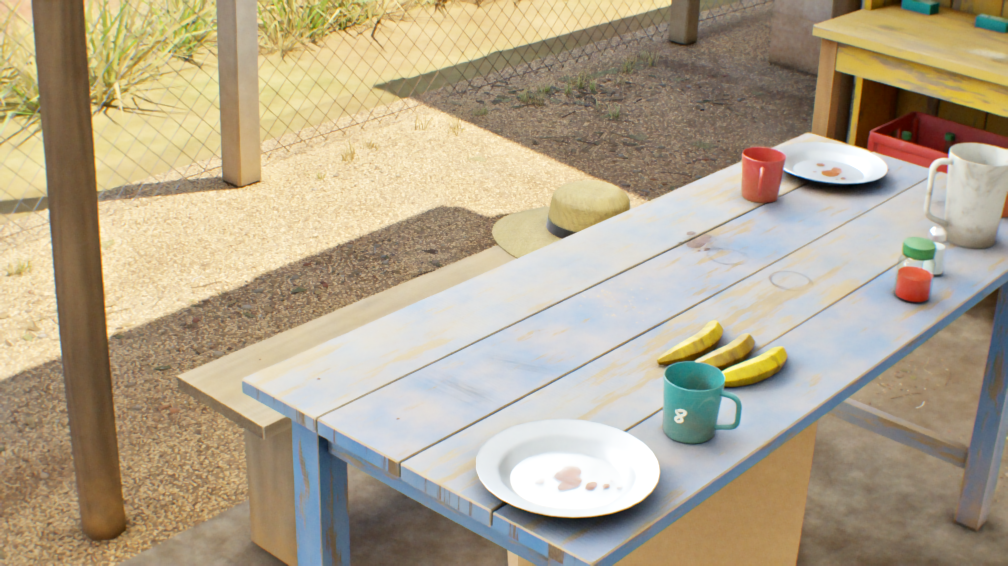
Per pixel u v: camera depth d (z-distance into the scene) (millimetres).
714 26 6896
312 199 4759
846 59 4025
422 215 4665
